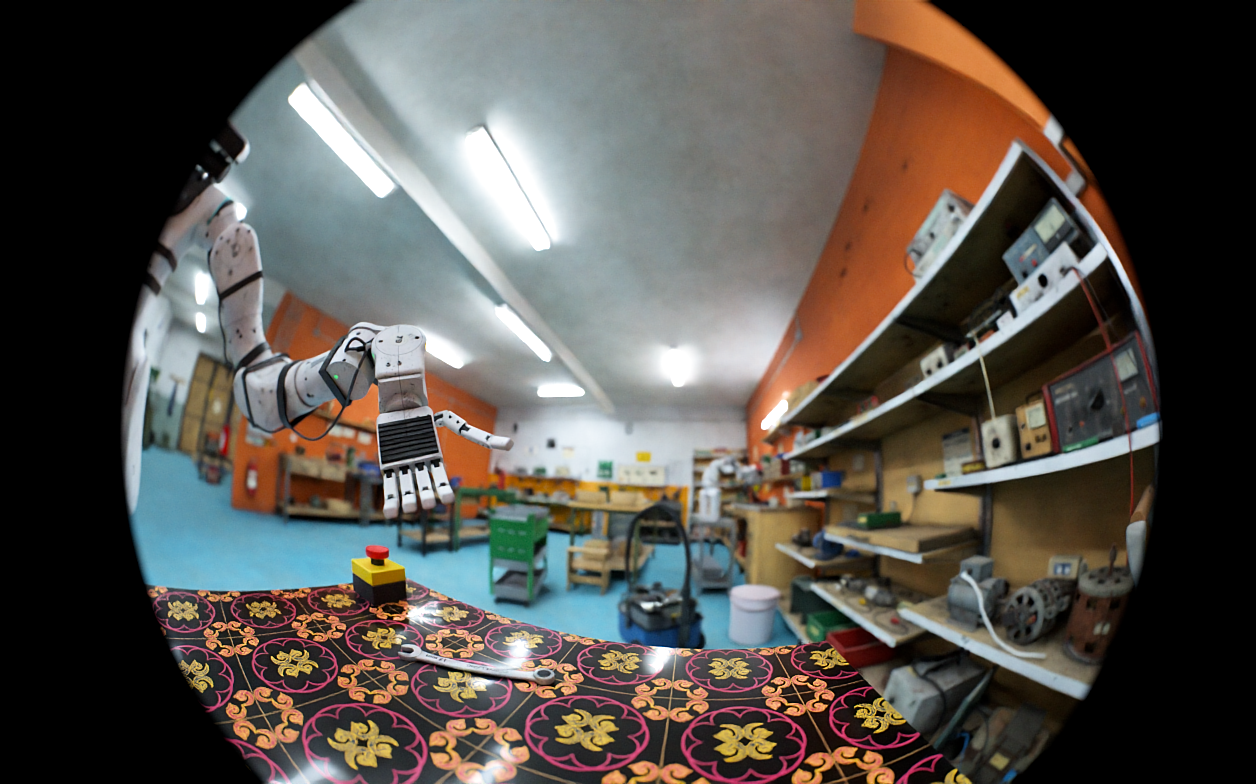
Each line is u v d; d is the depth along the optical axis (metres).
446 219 1.595
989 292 0.444
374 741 0.060
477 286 2.353
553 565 3.289
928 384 0.626
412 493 0.239
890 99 0.424
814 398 1.695
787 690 0.194
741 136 1.110
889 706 0.116
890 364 1.109
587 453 6.697
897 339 0.899
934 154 0.426
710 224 1.901
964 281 0.472
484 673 0.201
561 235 2.065
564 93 0.857
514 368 4.860
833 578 1.499
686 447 6.355
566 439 6.863
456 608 0.340
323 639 0.129
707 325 3.382
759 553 2.278
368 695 0.101
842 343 1.875
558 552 4.067
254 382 0.184
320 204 0.951
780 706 0.171
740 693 0.204
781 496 3.502
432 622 0.275
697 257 2.290
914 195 0.697
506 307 2.686
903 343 0.913
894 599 0.787
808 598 1.349
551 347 3.681
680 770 0.108
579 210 1.812
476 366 4.748
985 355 0.391
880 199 0.975
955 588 0.403
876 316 1.365
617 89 0.858
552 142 1.202
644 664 0.272
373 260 1.883
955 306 0.590
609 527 4.396
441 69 0.457
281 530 1.429
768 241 1.975
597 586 2.658
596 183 1.568
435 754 0.079
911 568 0.943
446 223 1.609
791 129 0.967
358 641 0.163
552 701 0.185
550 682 0.214
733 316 3.138
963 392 0.615
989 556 0.478
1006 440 0.339
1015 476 0.281
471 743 0.105
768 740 0.128
